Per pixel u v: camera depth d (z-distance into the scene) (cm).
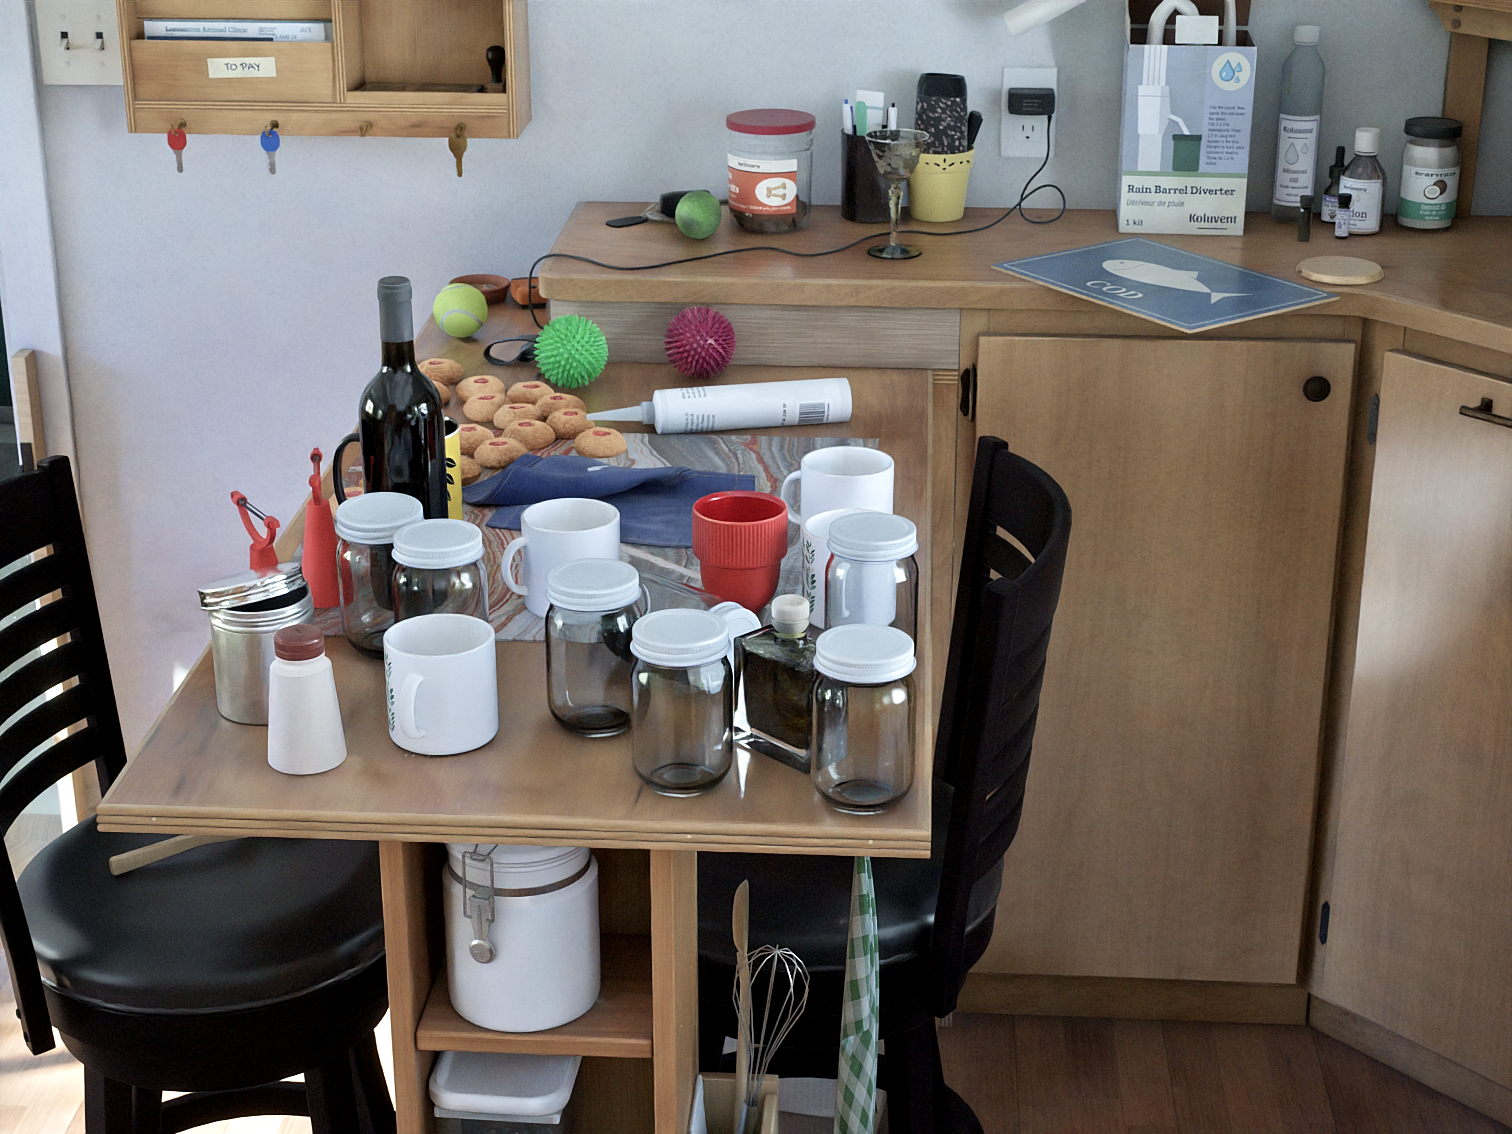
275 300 331.3
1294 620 298.2
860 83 315.3
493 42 316.0
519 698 206.8
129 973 225.1
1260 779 306.3
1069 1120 307.1
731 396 268.9
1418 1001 302.1
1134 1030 326.0
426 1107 208.9
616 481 247.7
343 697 206.9
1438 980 298.9
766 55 314.8
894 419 274.6
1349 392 287.3
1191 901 313.3
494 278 322.5
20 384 331.7
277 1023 228.8
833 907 233.0
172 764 195.4
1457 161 306.2
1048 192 318.8
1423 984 300.9
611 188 322.6
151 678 353.5
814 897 233.6
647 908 216.3
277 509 342.5
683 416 267.7
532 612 222.3
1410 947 301.0
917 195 312.0
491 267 327.6
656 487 251.2
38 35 319.8
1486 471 276.0
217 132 311.3
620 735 200.2
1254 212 317.2
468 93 307.4
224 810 188.2
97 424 339.7
